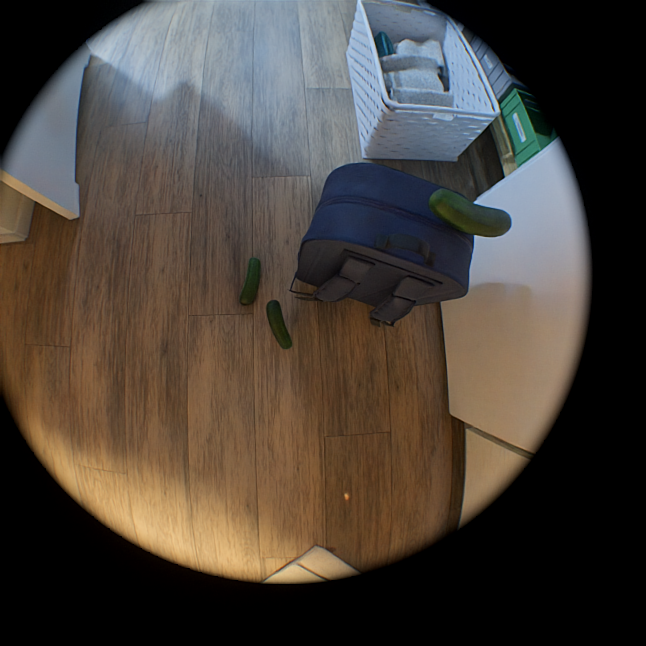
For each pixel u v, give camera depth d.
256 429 0.742
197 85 0.965
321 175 0.891
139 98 0.956
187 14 1.058
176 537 0.674
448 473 0.714
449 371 0.709
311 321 0.800
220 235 0.849
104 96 0.962
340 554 0.667
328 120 0.933
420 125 0.736
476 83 0.743
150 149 0.910
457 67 0.817
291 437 0.738
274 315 0.757
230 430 0.741
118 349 0.781
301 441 0.736
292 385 0.765
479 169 0.903
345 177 0.436
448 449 0.728
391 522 0.687
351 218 0.404
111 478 0.705
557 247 0.380
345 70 0.982
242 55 0.996
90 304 0.806
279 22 1.038
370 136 0.812
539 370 0.414
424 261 0.376
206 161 0.899
